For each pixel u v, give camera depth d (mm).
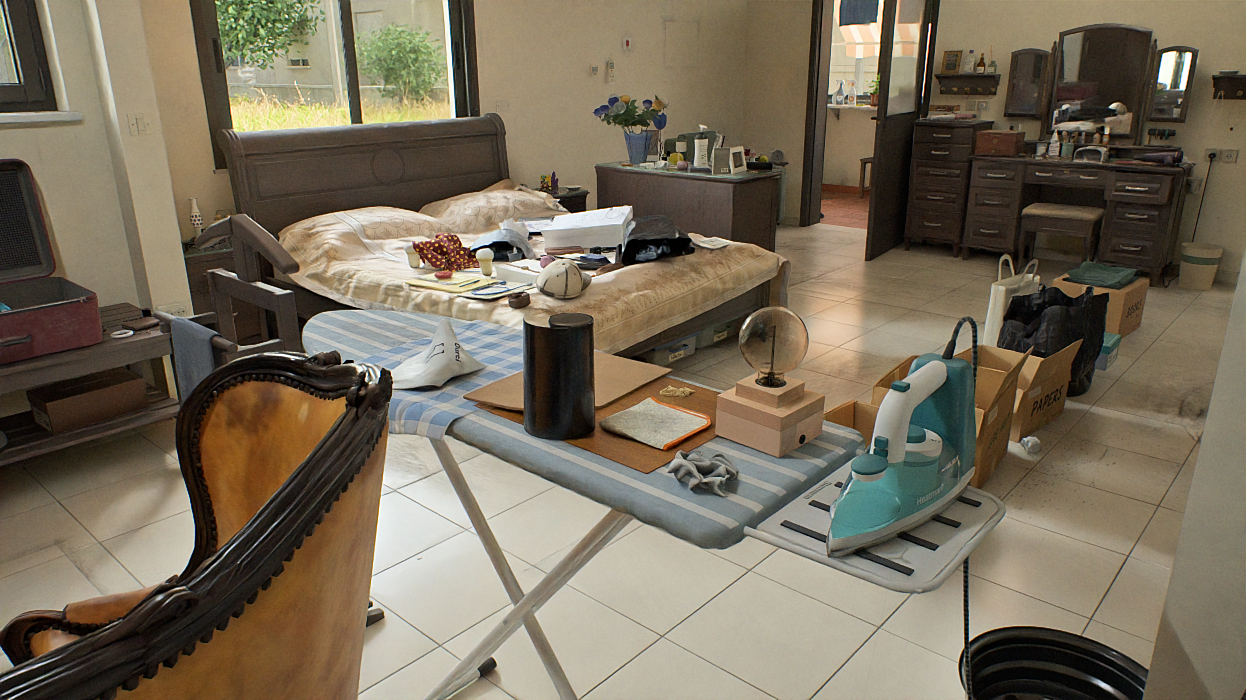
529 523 2743
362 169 4845
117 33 3130
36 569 2514
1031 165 5827
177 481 3041
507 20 5596
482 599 2355
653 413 1274
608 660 2110
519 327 3154
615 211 4506
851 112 9328
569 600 2348
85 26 3177
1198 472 1058
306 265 4205
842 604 2321
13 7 3088
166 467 3148
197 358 1897
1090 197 6009
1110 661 1840
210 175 4396
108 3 3089
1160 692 1152
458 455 3225
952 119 6207
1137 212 5472
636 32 6524
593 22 6170
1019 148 5966
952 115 6196
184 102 4231
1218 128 5452
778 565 2504
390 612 2303
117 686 523
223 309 2127
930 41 6504
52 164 3191
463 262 3993
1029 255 6044
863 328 4718
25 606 2341
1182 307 5067
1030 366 3612
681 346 4186
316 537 639
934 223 6424
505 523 2744
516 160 5900
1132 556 2534
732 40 7440
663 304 3713
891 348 4386
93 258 3358
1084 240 5543
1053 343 3652
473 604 2334
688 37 6992
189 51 4199
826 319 4888
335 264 4097
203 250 4113
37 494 2956
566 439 1204
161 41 4098
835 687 2014
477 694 2001
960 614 2276
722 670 2073
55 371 2825
